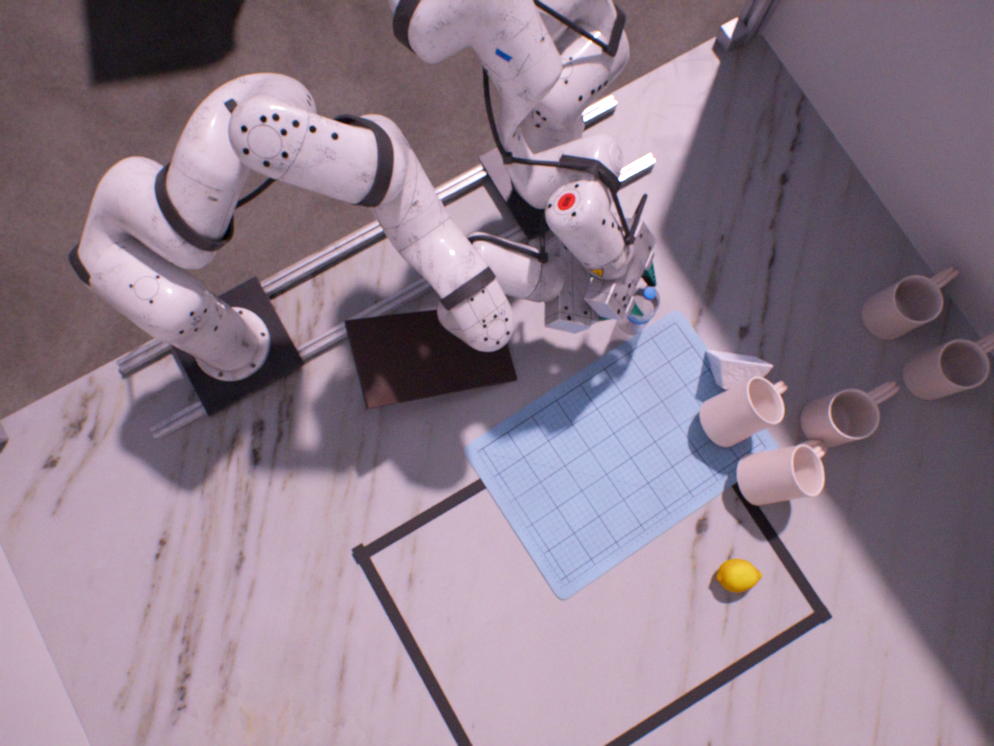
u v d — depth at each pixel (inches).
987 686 47.11
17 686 43.06
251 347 48.19
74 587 47.94
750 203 52.97
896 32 44.39
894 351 51.04
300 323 51.21
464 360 48.27
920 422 50.15
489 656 47.27
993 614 47.90
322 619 47.64
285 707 46.67
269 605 47.78
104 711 46.59
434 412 50.12
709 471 49.36
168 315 37.80
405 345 46.31
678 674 47.13
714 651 47.39
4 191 84.73
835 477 49.45
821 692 46.98
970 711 46.83
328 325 51.19
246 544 48.47
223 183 35.25
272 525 48.70
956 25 40.62
